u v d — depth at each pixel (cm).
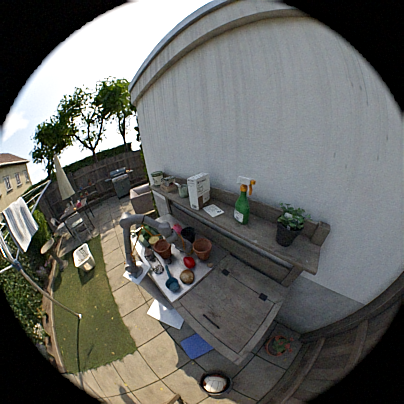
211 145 67.3
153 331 91.1
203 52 35.0
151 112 95.8
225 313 53.2
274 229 51.7
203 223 104.2
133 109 815.4
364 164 18.0
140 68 62.1
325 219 37.8
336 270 36.7
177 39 30.2
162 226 63.7
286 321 78.8
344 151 23.1
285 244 41.4
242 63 30.2
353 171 22.7
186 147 83.4
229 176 68.4
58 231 250.2
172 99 69.8
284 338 62.2
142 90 82.6
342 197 29.4
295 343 59.2
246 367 51.8
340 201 30.5
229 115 50.5
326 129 25.0
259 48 20.5
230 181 69.4
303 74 18.6
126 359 51.3
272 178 50.7
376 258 16.9
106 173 406.9
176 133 84.2
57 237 209.1
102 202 416.4
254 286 65.1
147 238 99.7
